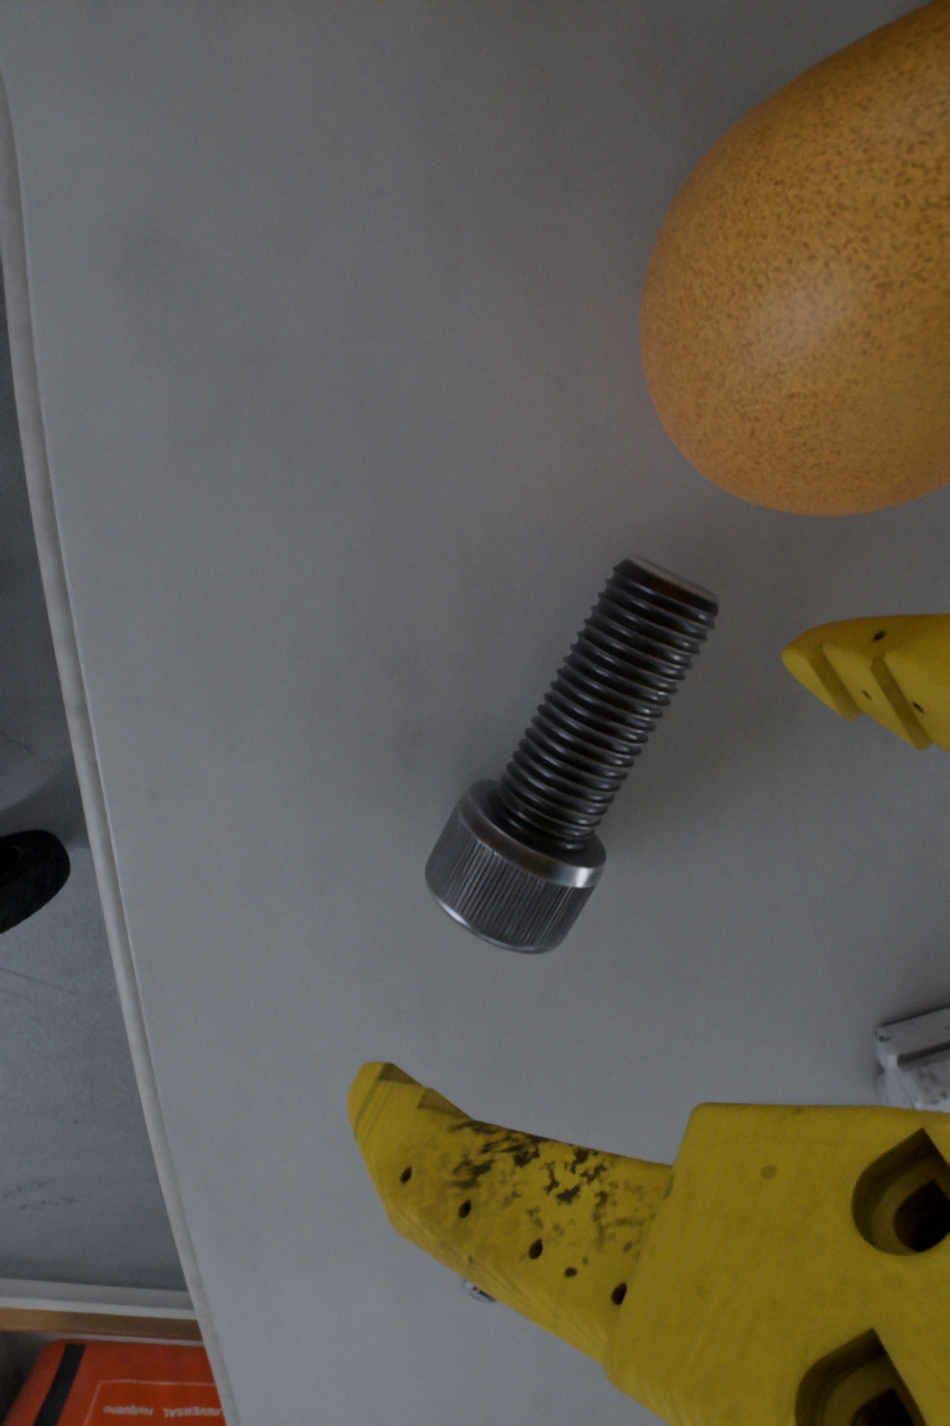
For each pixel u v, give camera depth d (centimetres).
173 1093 16.5
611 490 12.4
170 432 12.0
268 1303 19.0
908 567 12.9
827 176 6.7
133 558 12.7
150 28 10.1
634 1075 16.5
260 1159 17.2
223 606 13.0
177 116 10.5
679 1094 16.7
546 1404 20.8
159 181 10.8
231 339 11.6
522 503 12.5
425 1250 8.0
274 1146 17.1
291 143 10.7
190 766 14.0
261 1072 16.4
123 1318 142.6
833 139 6.6
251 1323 19.4
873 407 7.5
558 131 10.7
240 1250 18.3
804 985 15.8
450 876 12.6
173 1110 16.7
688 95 10.5
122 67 10.3
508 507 12.5
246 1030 16.0
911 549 12.8
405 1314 19.2
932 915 15.2
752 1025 16.1
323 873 14.7
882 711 9.9
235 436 12.1
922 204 6.3
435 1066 16.4
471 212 11.0
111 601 12.9
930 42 6.4
